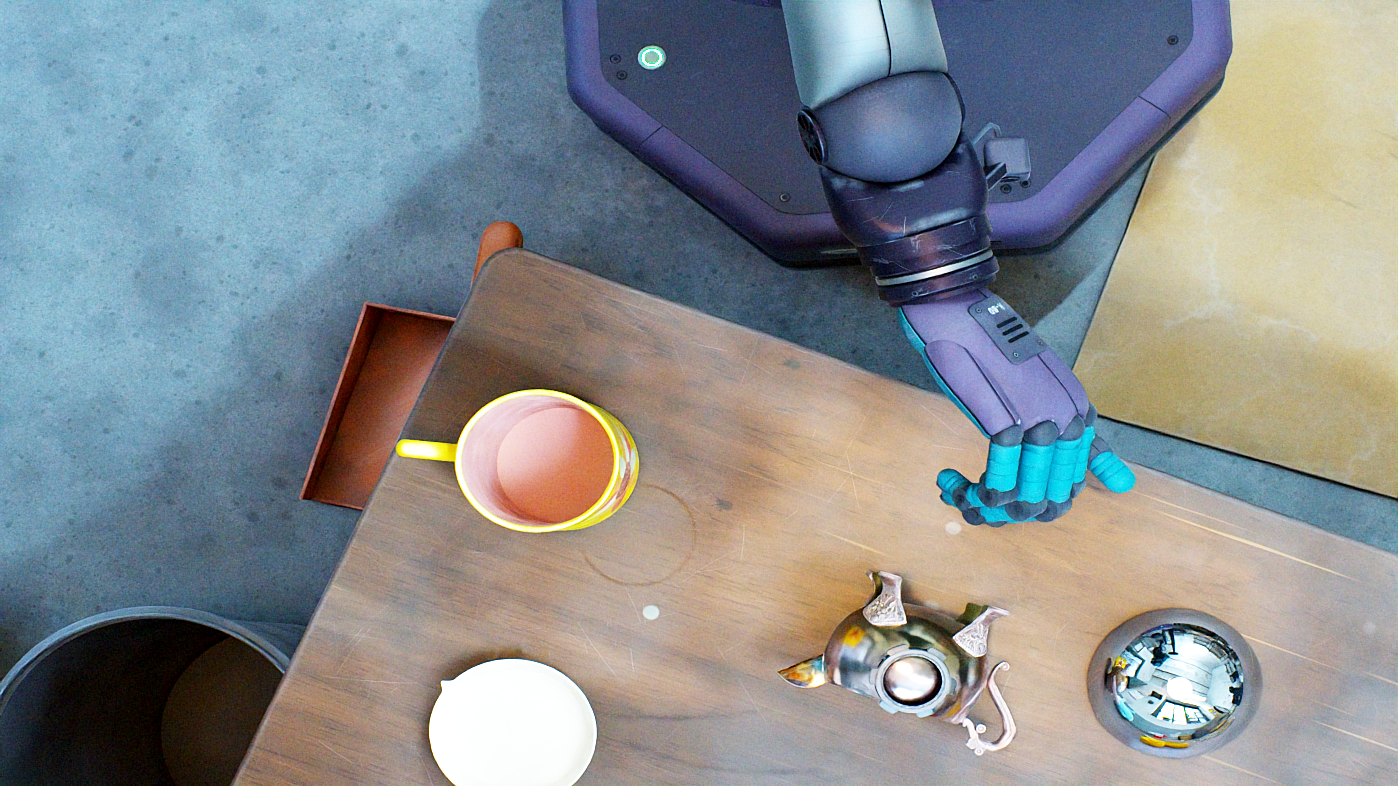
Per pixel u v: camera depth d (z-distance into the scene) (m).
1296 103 2.570
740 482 1.716
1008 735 1.651
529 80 2.646
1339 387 2.548
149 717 2.595
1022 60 2.348
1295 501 2.550
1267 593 1.681
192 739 2.624
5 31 2.698
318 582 2.629
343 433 2.634
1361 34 2.569
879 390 1.712
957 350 1.471
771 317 2.607
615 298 1.731
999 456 1.466
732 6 2.374
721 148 2.366
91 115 2.683
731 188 2.364
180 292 2.662
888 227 1.468
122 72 2.684
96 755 2.471
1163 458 2.564
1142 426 2.562
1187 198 2.573
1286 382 2.553
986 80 2.349
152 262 2.667
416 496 1.734
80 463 2.659
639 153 2.403
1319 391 2.549
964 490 1.492
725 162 2.365
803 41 1.445
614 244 2.626
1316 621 1.677
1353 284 2.553
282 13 2.673
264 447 2.643
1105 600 1.690
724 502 1.716
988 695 1.692
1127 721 1.650
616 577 1.718
